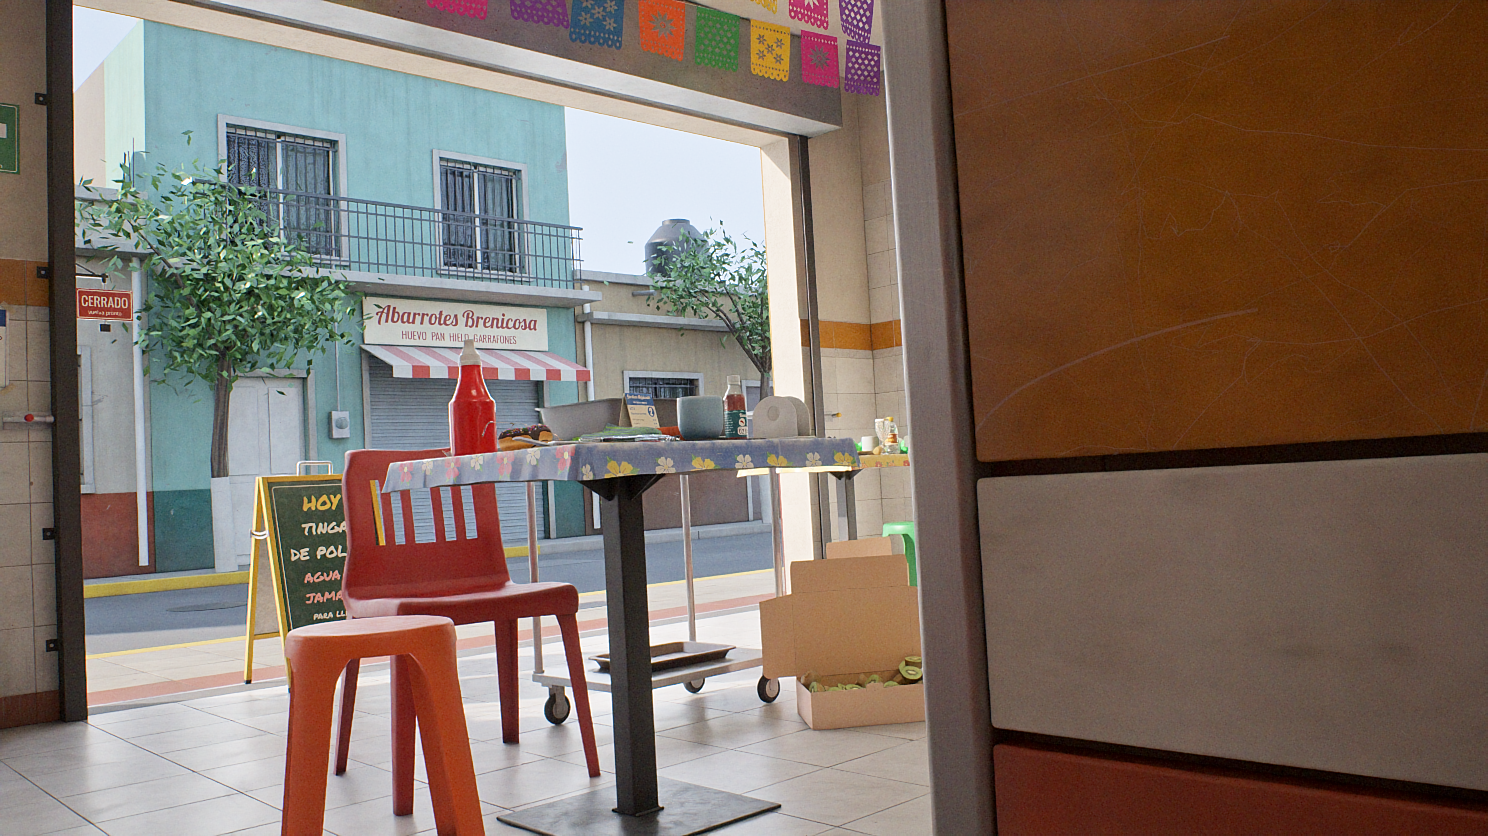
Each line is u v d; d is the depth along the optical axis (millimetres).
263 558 4393
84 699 3805
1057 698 291
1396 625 234
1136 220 276
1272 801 252
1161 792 271
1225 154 260
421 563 2987
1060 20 291
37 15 3934
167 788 2806
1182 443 268
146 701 4117
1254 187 256
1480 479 223
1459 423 226
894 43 327
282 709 3830
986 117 307
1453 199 227
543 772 2795
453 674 2066
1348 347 241
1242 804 257
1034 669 296
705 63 5300
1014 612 301
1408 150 233
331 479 4506
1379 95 237
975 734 308
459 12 4496
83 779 2939
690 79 5587
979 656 309
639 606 2399
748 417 3741
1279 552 251
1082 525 286
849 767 2684
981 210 309
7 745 3422
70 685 3780
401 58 4963
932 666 318
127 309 4163
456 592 2971
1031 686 297
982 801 307
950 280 314
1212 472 262
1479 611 223
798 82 6113
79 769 3057
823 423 6369
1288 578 250
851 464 2393
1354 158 240
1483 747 222
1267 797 253
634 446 2020
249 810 2569
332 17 4492
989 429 307
